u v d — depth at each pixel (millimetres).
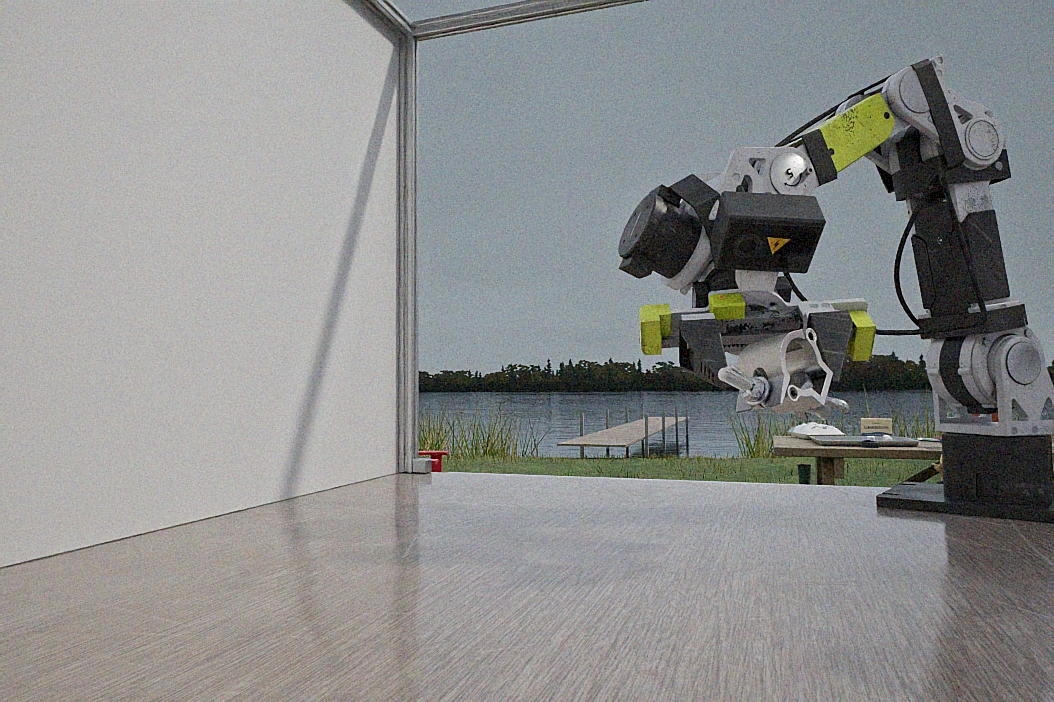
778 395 421
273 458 716
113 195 548
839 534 547
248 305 687
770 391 428
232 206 670
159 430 584
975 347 634
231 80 673
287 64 752
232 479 661
